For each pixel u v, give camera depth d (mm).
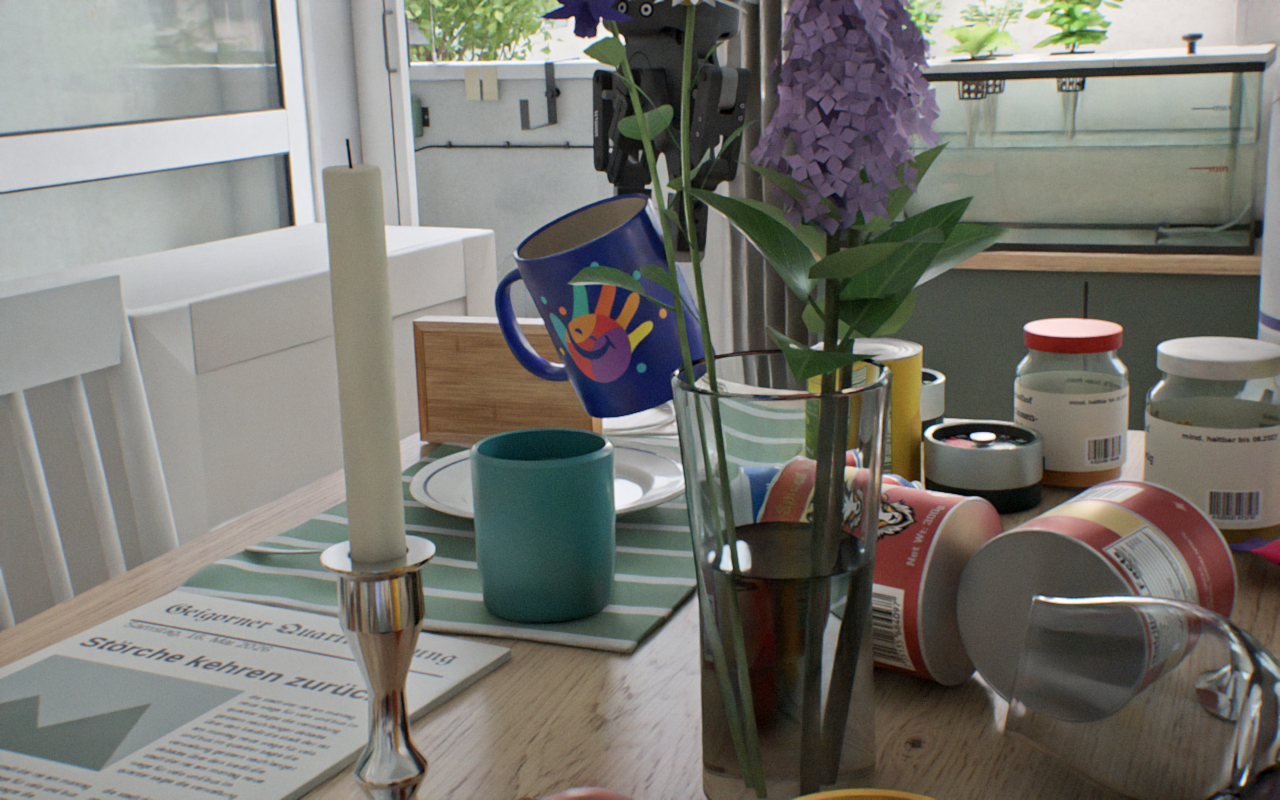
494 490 898
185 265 2261
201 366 1989
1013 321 2445
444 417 1309
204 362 1993
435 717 804
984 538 828
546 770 744
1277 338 1105
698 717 793
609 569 923
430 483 1134
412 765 624
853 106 563
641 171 939
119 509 1960
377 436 595
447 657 863
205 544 1085
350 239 579
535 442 963
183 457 1973
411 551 614
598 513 907
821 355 579
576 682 839
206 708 813
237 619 931
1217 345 1024
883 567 793
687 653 871
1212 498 995
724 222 2835
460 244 2462
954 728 774
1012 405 2472
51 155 2634
